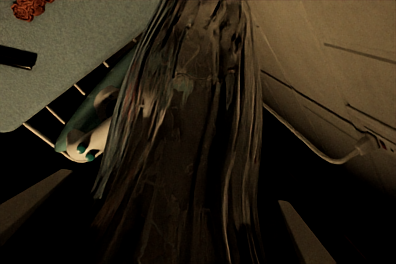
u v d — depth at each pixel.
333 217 0.843
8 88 0.456
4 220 0.059
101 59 0.468
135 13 0.449
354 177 0.650
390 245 0.760
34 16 0.423
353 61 0.338
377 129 0.386
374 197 0.612
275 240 0.074
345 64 0.359
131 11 0.446
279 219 0.076
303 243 0.066
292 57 0.509
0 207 0.063
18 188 1.474
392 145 0.372
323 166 0.876
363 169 0.558
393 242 0.722
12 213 0.062
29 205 0.065
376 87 0.330
